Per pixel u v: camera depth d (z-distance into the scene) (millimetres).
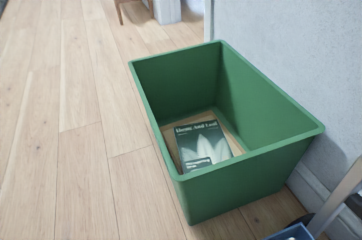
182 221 776
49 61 1636
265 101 783
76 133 1109
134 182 895
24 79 1486
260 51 798
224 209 757
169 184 878
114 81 1407
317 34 569
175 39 1760
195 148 954
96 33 1930
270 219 762
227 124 1074
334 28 525
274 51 731
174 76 1003
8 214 842
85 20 2153
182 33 1825
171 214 795
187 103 1117
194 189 581
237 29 896
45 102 1300
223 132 1008
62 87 1396
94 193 874
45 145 1067
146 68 938
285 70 708
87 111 1221
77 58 1643
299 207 784
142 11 2228
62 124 1161
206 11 1066
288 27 649
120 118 1164
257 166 615
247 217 771
